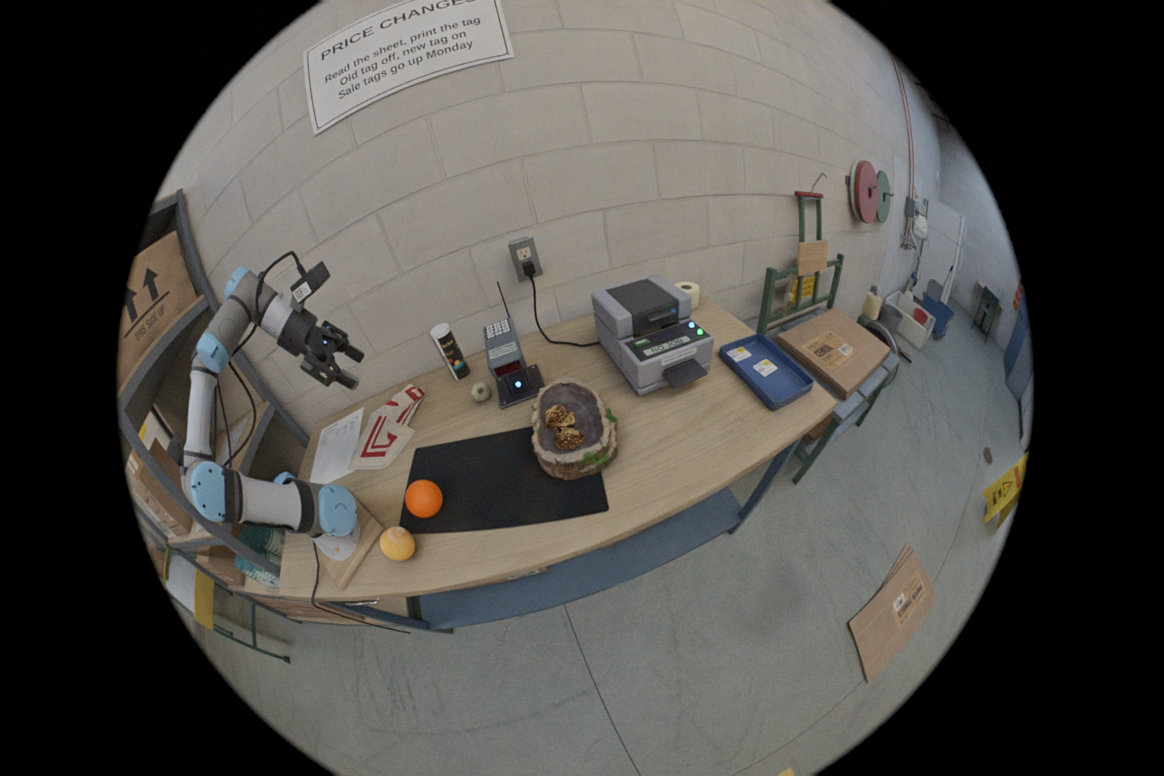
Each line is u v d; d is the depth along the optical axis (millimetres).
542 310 932
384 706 580
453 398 774
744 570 989
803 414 522
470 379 822
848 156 778
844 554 838
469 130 532
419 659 845
